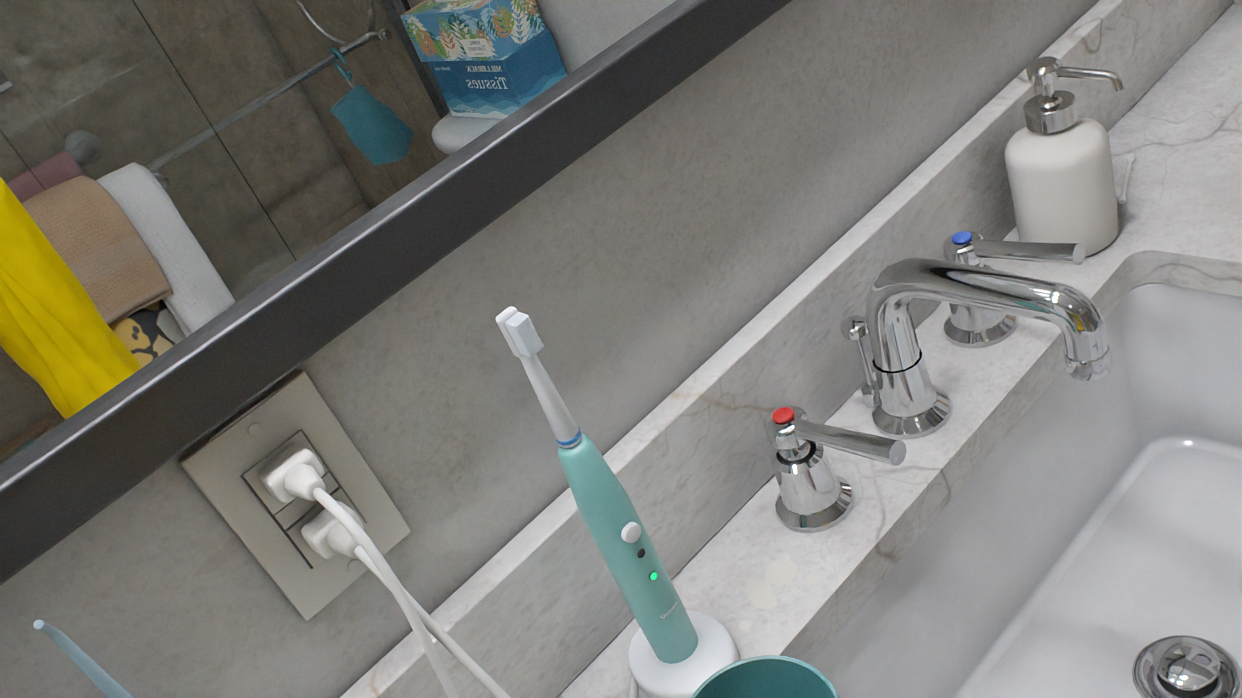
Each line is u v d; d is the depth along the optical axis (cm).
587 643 65.1
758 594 65.3
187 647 50.7
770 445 72.2
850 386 76.6
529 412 60.9
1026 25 84.6
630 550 56.1
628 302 63.9
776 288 72.3
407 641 58.1
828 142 72.4
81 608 47.0
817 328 72.6
